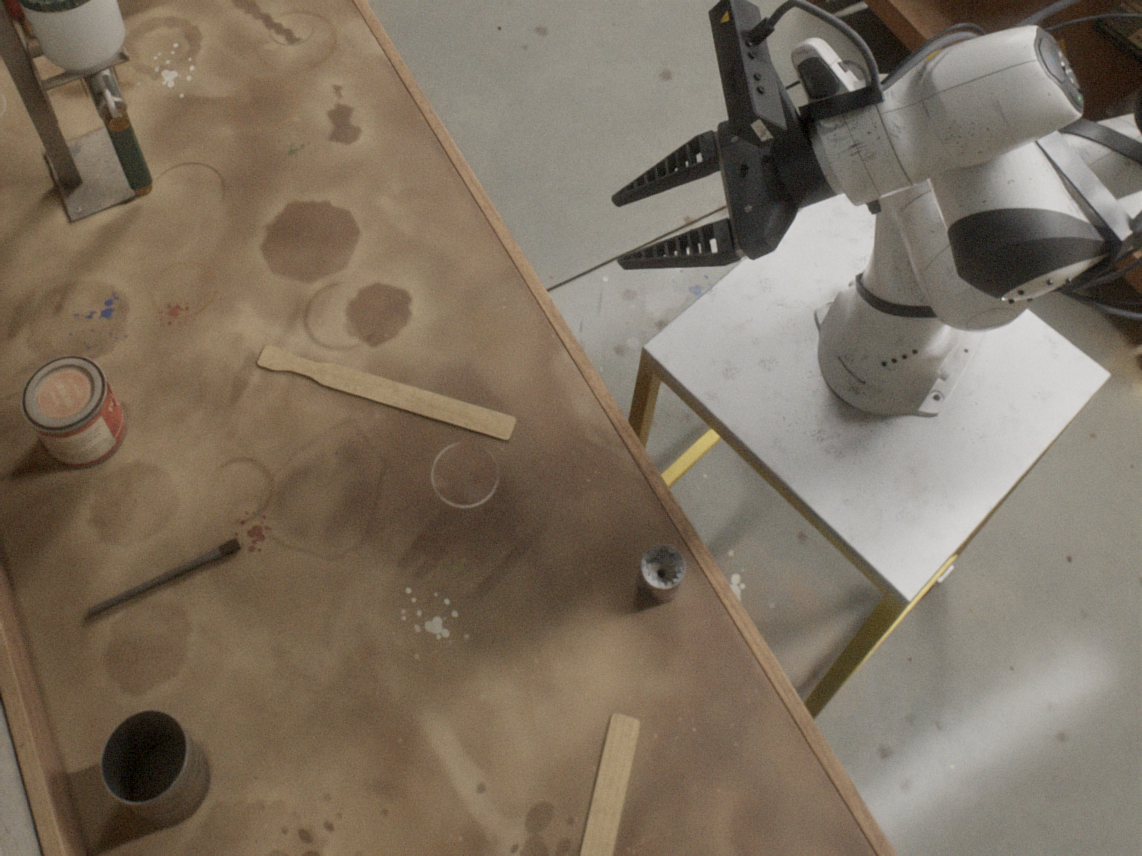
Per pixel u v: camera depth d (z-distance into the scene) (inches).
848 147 36.42
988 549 87.63
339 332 57.80
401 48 114.83
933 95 35.72
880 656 83.10
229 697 48.13
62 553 51.35
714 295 63.47
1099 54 104.62
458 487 53.41
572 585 50.99
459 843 45.29
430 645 49.45
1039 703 81.52
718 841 45.50
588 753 47.19
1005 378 60.98
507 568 51.36
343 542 51.87
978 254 37.15
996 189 37.32
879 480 57.68
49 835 42.11
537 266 100.93
